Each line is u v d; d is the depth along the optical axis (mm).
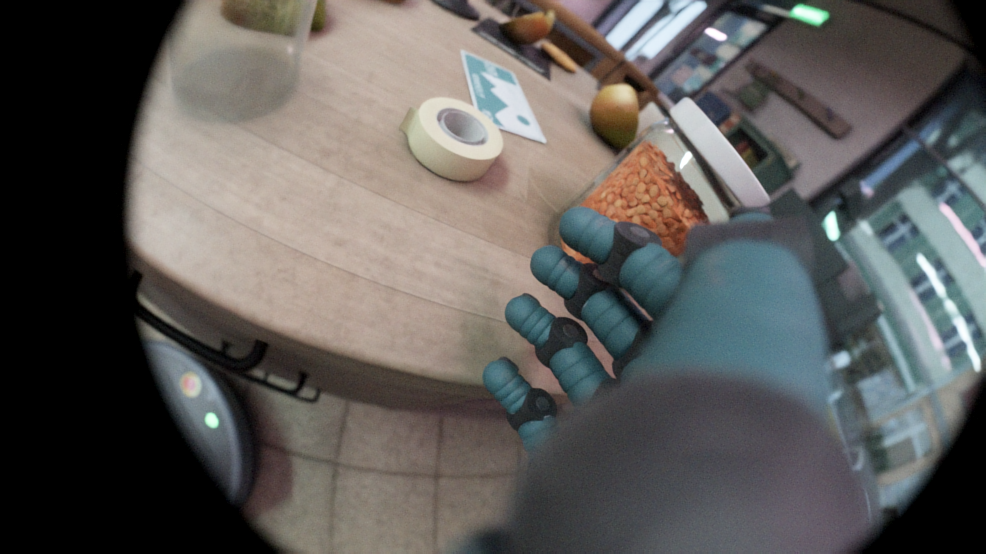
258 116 83
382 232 106
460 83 218
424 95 177
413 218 121
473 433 766
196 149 56
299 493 334
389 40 186
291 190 84
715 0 2266
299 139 96
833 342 395
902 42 749
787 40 1441
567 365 80
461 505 580
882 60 859
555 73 428
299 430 442
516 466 769
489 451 755
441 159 138
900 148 813
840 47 1091
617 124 323
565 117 327
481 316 116
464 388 102
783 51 1452
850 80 1020
